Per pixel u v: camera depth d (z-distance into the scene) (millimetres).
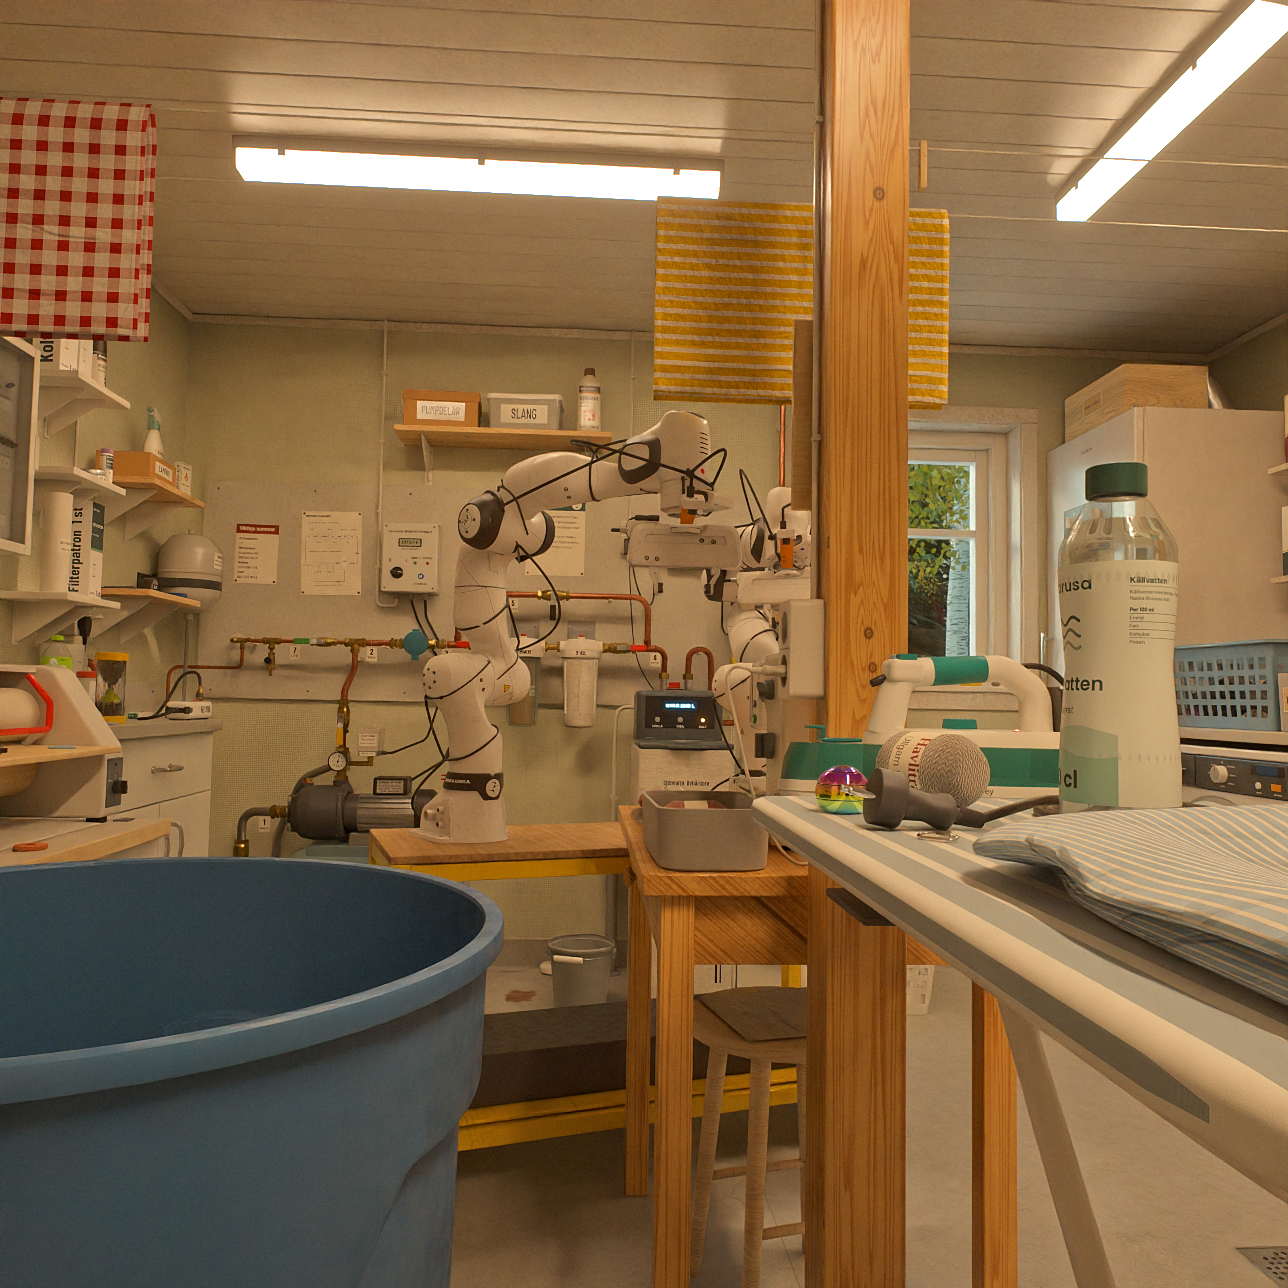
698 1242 1649
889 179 1185
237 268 3170
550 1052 2002
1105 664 560
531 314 3514
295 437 3558
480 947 704
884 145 1187
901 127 1190
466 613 2064
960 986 3373
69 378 2462
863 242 1179
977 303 3343
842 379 1169
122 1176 500
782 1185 1969
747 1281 1460
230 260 3112
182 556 3219
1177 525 3104
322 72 2158
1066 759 576
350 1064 586
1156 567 554
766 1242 1761
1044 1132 685
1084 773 562
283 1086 552
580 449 3585
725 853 1260
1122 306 3346
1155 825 455
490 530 1978
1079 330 3567
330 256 3070
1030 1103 702
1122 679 555
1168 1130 2256
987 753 3651
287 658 3498
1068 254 2967
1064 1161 669
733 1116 2290
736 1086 2085
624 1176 1945
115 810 1934
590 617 3572
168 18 1993
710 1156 1650
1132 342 3675
